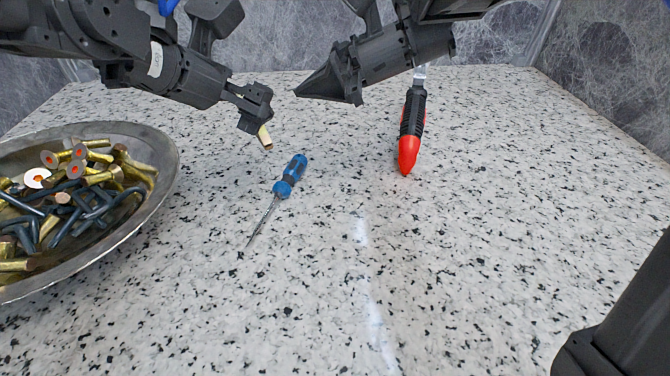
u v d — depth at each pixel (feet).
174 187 1.697
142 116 2.247
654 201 1.626
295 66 2.816
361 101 1.044
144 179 1.509
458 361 1.063
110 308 1.197
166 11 0.831
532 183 1.727
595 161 1.873
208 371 1.039
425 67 1.940
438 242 1.430
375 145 1.990
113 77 0.871
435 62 2.909
